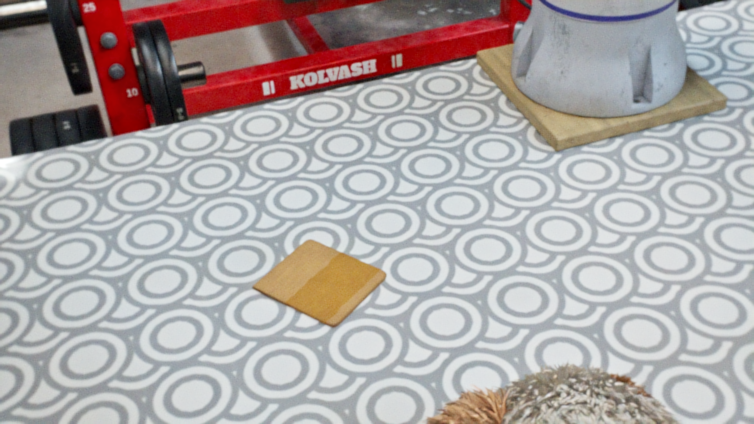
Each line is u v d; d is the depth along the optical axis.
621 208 0.980
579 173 1.030
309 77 2.761
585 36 1.046
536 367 0.816
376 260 0.932
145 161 1.079
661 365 0.814
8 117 2.847
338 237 0.961
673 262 0.914
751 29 1.258
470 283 0.901
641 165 1.037
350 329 0.860
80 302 0.902
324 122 1.128
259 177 1.047
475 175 1.034
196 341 0.856
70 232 0.984
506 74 1.164
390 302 0.885
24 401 0.811
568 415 0.514
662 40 1.064
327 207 1.000
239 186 1.035
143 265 0.940
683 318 0.856
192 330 0.867
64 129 1.883
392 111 1.141
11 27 1.833
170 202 1.017
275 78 2.725
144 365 0.836
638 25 1.036
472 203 0.996
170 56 1.863
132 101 1.932
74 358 0.846
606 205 0.985
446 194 1.010
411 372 0.817
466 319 0.864
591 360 0.820
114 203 1.020
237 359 0.837
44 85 2.985
